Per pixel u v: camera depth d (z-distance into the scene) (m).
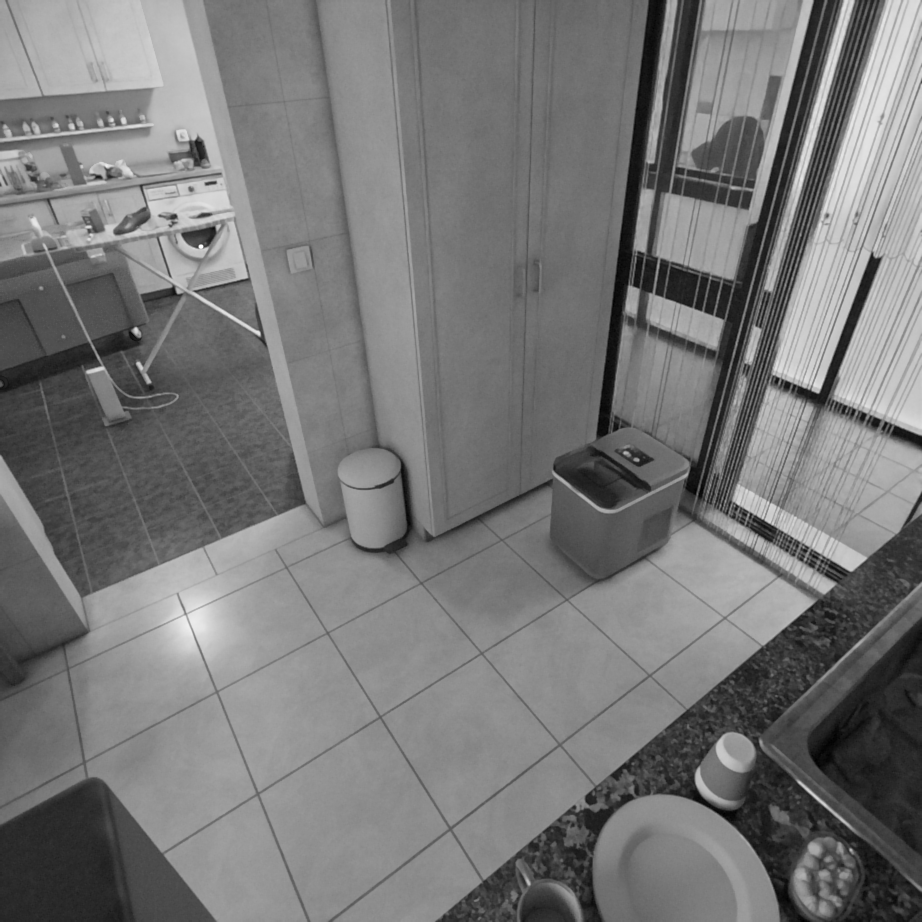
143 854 0.102
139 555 2.514
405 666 2.041
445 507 2.375
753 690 0.942
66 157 4.170
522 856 0.765
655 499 2.192
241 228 1.995
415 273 1.790
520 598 2.264
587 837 0.781
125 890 0.086
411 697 1.949
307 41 1.708
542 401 2.414
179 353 4.074
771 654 0.993
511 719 1.875
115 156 4.755
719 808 0.789
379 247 1.896
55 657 2.115
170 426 3.326
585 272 2.205
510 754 1.786
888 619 1.037
